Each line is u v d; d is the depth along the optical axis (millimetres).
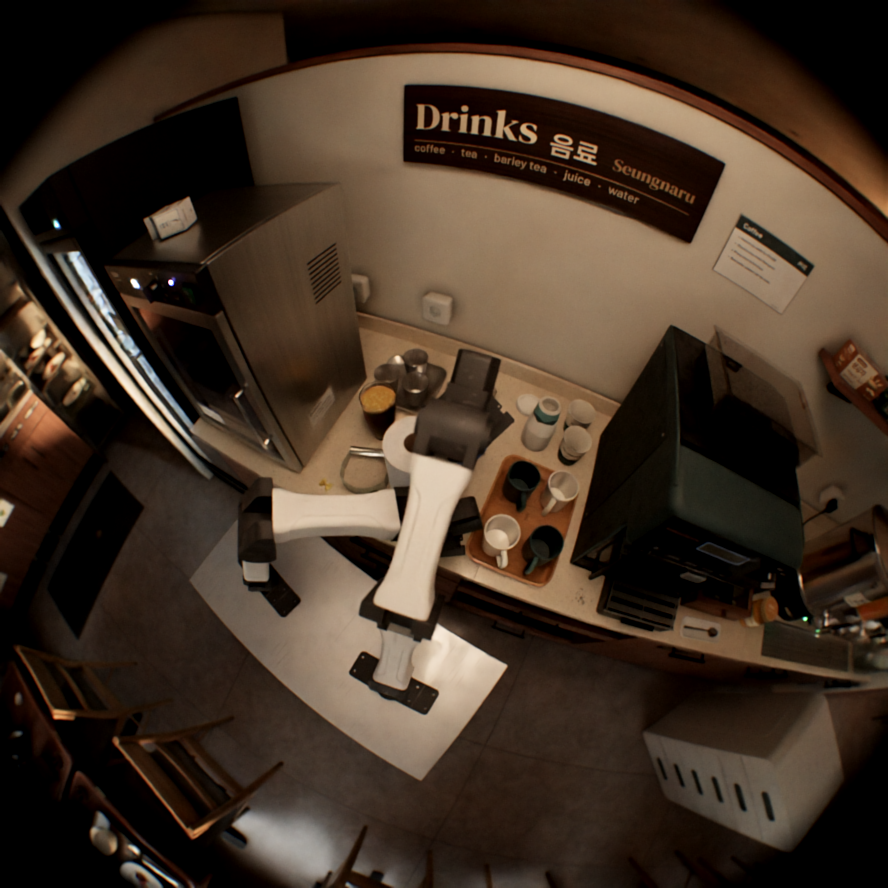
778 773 416
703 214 447
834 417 564
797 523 379
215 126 479
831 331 435
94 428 1736
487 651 1445
